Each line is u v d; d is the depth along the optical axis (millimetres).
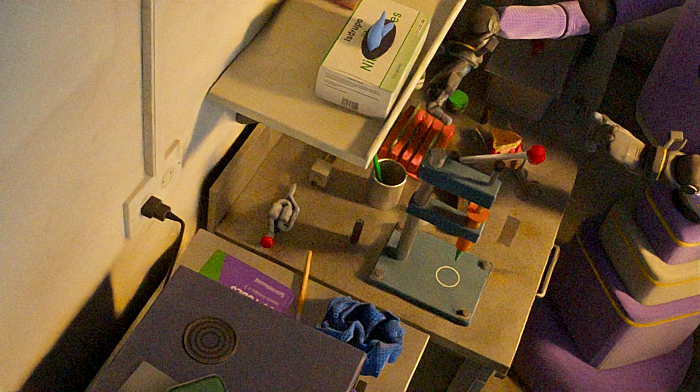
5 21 729
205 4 1144
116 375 1085
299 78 1344
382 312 1389
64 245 1044
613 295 2135
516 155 1319
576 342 2330
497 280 1577
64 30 831
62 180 966
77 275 1122
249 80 1322
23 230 925
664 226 2021
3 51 746
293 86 1331
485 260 1583
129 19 953
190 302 1172
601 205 2936
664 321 2127
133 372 1092
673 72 1783
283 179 1638
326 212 1607
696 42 1702
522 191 1730
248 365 1128
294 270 1521
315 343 1167
